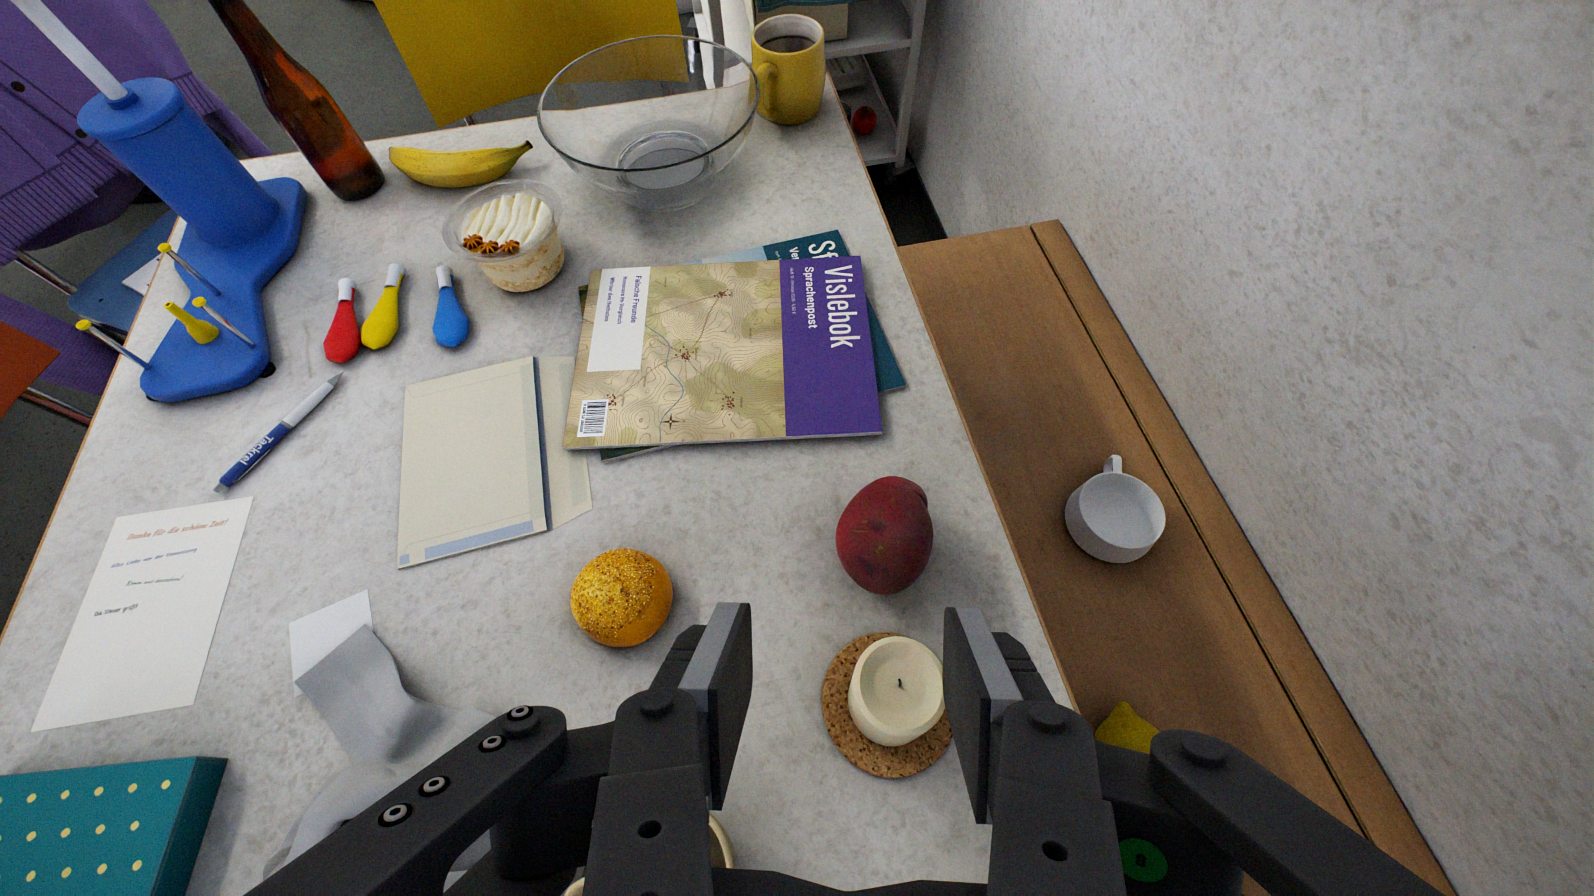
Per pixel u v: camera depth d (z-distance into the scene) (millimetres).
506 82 1057
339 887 66
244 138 1272
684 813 69
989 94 1258
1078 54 956
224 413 598
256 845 422
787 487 539
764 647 474
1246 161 699
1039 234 1064
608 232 701
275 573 517
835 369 586
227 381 596
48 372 1087
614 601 459
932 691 386
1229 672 715
